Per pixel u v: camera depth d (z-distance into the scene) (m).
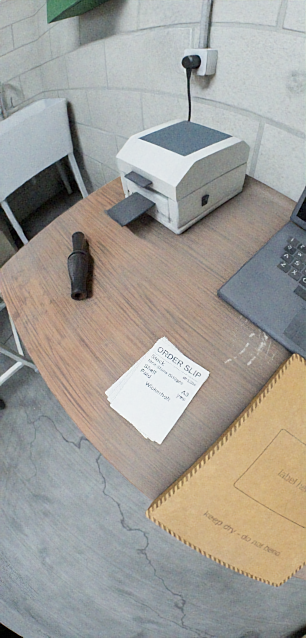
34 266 0.381
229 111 0.457
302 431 0.245
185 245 0.427
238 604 0.444
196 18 0.263
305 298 0.378
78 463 0.780
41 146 0.802
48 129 0.763
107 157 0.955
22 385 0.897
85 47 0.441
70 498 0.679
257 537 0.177
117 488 0.758
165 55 0.390
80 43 0.425
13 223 0.952
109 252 0.408
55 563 0.416
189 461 0.269
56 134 0.826
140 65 0.448
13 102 0.703
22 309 0.338
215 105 0.463
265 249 0.418
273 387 0.268
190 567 0.582
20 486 0.626
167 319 0.360
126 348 0.333
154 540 0.647
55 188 1.516
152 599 0.421
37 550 0.427
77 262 0.350
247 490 0.209
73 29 0.357
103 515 0.672
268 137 0.456
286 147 0.448
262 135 0.461
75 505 0.666
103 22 0.318
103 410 0.287
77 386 0.296
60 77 0.652
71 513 0.636
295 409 0.257
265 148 0.483
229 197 0.481
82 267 0.354
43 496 0.641
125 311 0.359
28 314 0.335
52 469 0.732
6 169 0.708
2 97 0.601
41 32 0.375
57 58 0.537
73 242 0.378
